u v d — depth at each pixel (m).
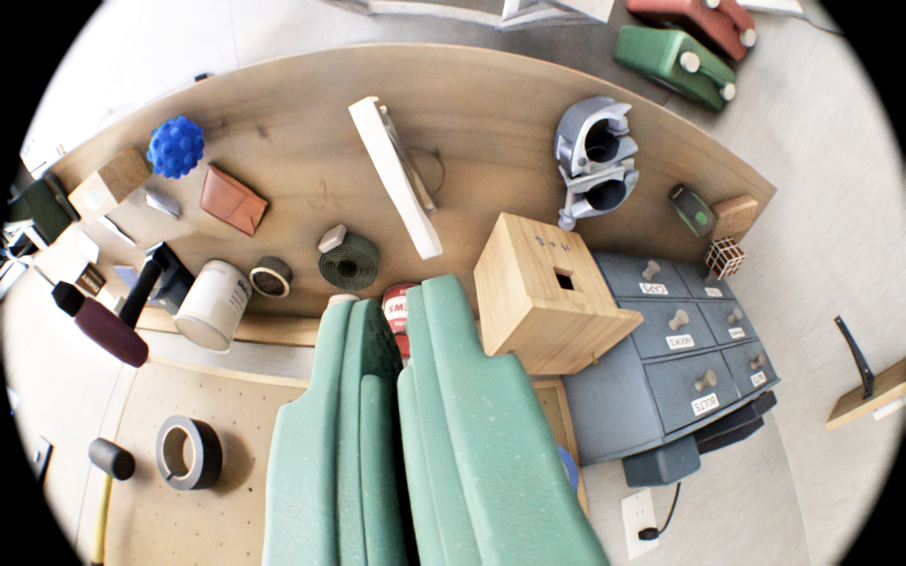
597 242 0.375
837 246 0.249
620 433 0.276
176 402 0.294
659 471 0.233
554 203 0.320
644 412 0.242
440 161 0.269
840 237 0.237
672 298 0.348
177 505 0.190
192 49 0.427
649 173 0.279
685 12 0.319
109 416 0.224
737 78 0.426
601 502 0.328
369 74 0.186
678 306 0.335
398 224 0.330
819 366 0.296
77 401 0.192
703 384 0.239
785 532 0.195
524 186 0.299
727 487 0.314
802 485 0.243
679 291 0.358
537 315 0.221
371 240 0.346
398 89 0.202
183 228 0.267
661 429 0.216
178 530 0.166
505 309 0.284
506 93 0.212
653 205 0.319
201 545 0.169
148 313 0.384
